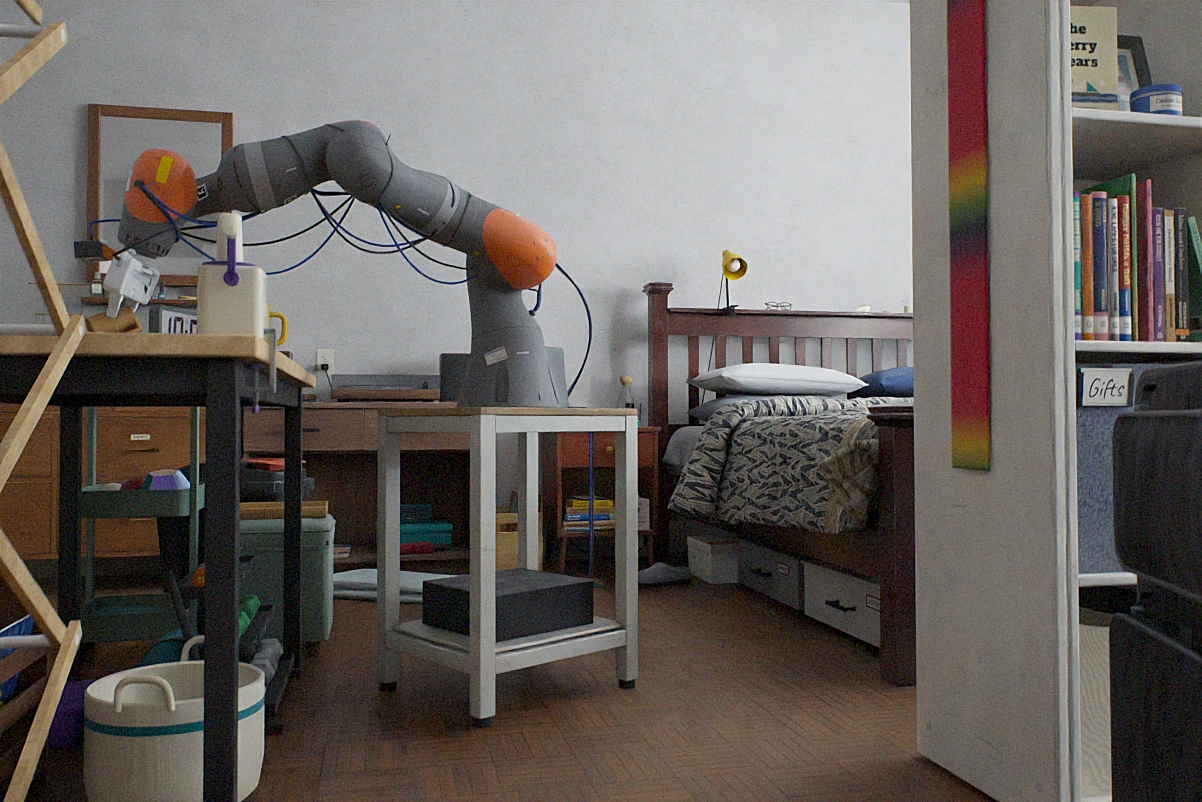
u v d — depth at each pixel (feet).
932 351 5.751
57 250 13.029
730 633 9.359
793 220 15.372
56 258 13.024
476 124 14.306
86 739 5.010
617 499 7.496
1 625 5.445
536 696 7.226
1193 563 2.920
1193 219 4.963
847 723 6.563
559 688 7.440
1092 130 5.005
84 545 11.627
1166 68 5.603
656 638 9.149
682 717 6.703
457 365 13.343
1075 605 4.712
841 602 9.158
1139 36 5.803
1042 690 4.787
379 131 6.670
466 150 14.264
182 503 8.101
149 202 6.219
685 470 11.620
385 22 14.053
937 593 5.691
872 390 13.867
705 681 7.630
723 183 15.130
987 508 5.225
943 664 5.628
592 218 14.656
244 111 13.596
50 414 11.583
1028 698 4.890
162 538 9.567
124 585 12.196
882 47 15.788
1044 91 4.787
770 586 10.918
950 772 5.643
